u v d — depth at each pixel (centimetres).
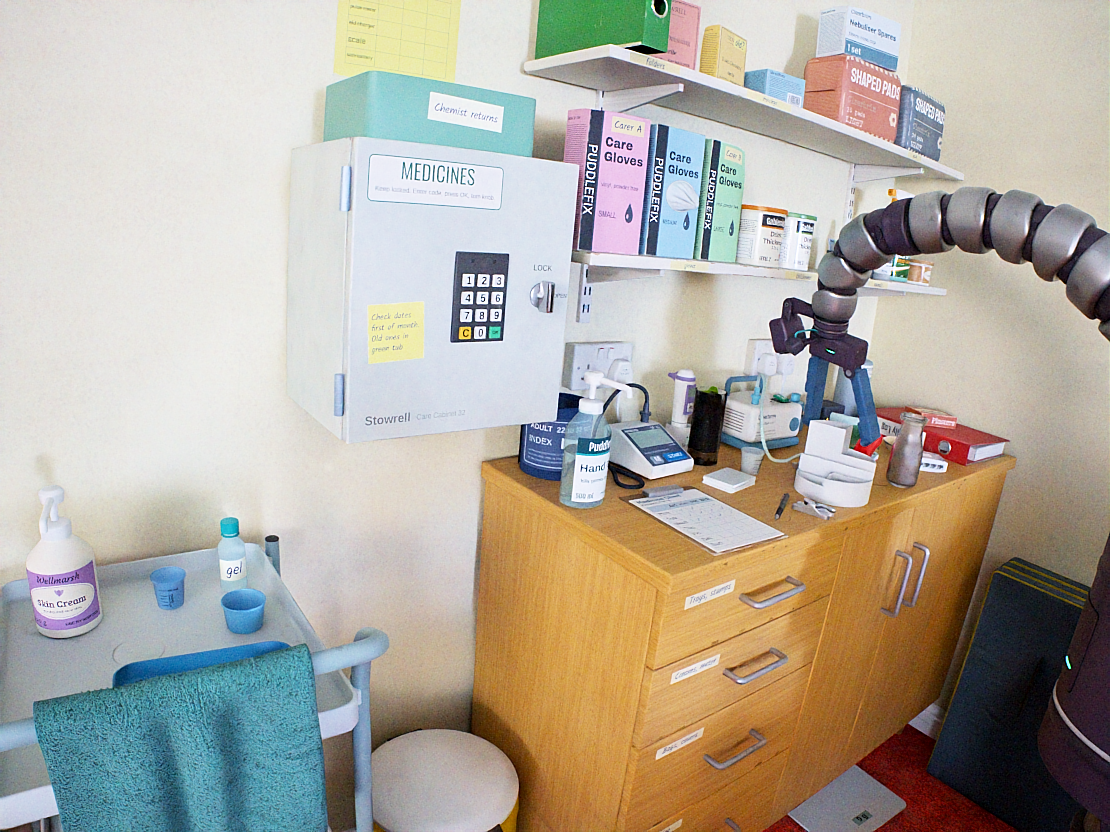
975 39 161.0
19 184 77.6
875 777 174.1
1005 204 87.7
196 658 76.1
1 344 81.4
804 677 127.2
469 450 128.9
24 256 80.3
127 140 83.5
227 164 91.9
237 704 58.1
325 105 92.0
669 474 128.4
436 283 87.4
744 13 137.7
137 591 91.5
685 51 109.3
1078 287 81.1
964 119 167.2
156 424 96.1
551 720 120.1
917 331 187.1
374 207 80.1
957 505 150.8
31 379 84.7
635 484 123.6
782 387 171.2
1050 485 160.6
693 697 106.2
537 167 90.9
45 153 78.3
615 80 111.7
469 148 90.1
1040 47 148.9
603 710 107.9
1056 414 157.9
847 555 123.1
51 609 77.3
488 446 131.0
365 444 116.6
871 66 138.5
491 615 133.4
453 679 141.8
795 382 181.8
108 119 81.4
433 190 83.6
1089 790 76.1
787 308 128.4
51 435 87.9
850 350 118.9
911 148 153.9
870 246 107.3
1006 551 171.2
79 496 92.2
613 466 131.9
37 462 87.7
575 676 113.1
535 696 123.6
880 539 129.9
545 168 91.6
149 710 53.2
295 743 61.6
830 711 139.9
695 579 94.7
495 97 90.0
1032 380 162.1
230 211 94.1
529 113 93.6
